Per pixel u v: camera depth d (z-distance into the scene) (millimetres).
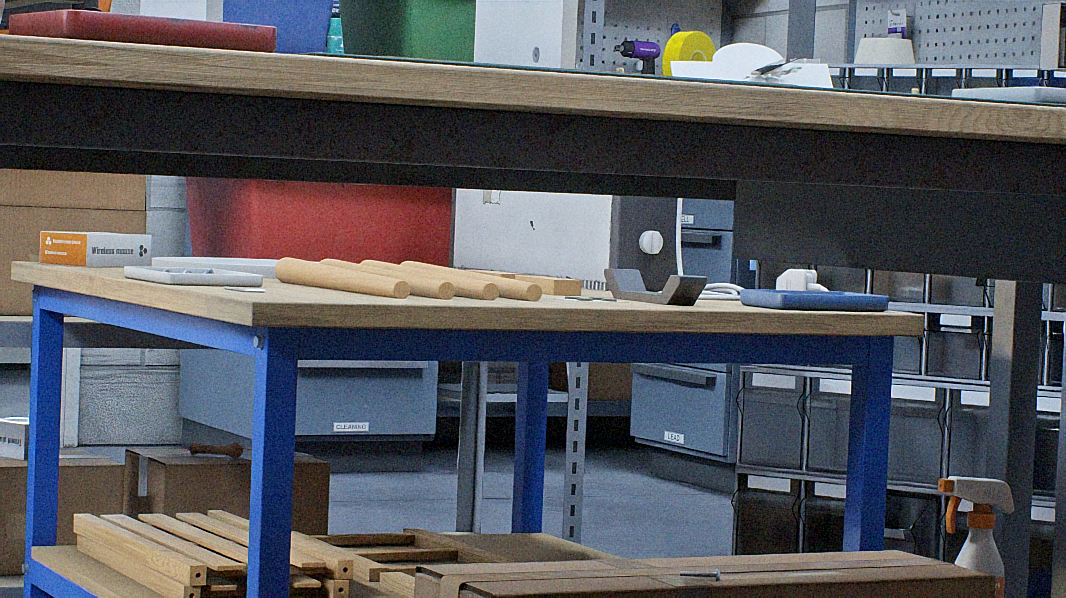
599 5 4256
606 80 1874
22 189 3946
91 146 1740
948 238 2336
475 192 3988
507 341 2975
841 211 2501
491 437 7364
